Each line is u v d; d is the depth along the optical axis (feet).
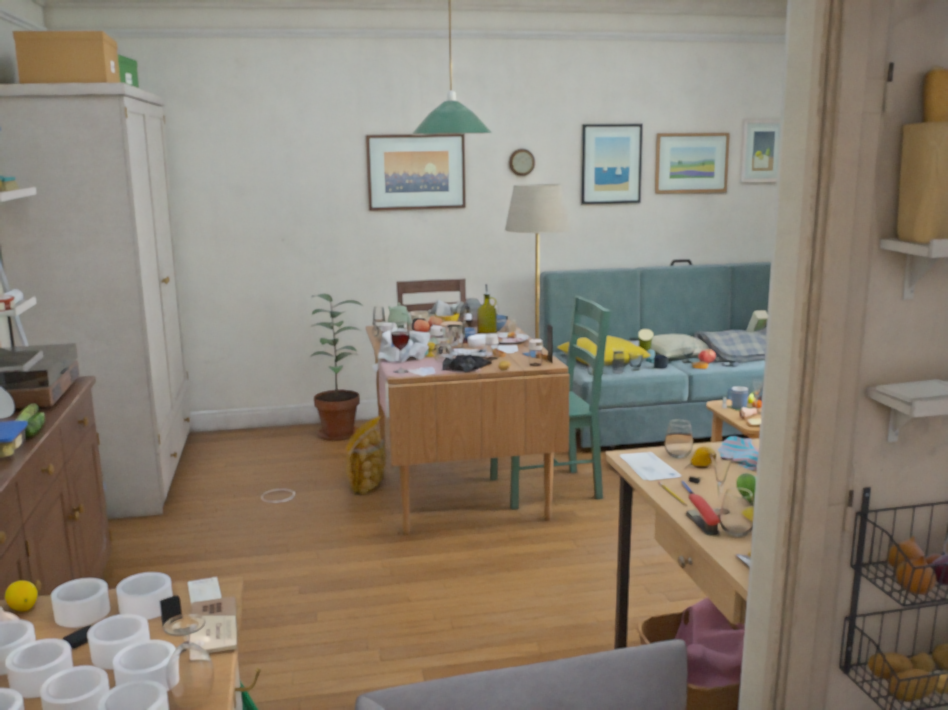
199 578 11.763
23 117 12.092
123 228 12.701
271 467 15.792
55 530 9.232
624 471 8.821
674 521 7.670
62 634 5.295
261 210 17.070
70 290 12.756
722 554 7.001
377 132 17.156
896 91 4.970
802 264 5.036
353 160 17.192
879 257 5.200
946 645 5.804
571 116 17.835
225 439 17.322
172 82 16.209
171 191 16.658
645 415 16.188
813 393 5.156
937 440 5.597
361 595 11.280
